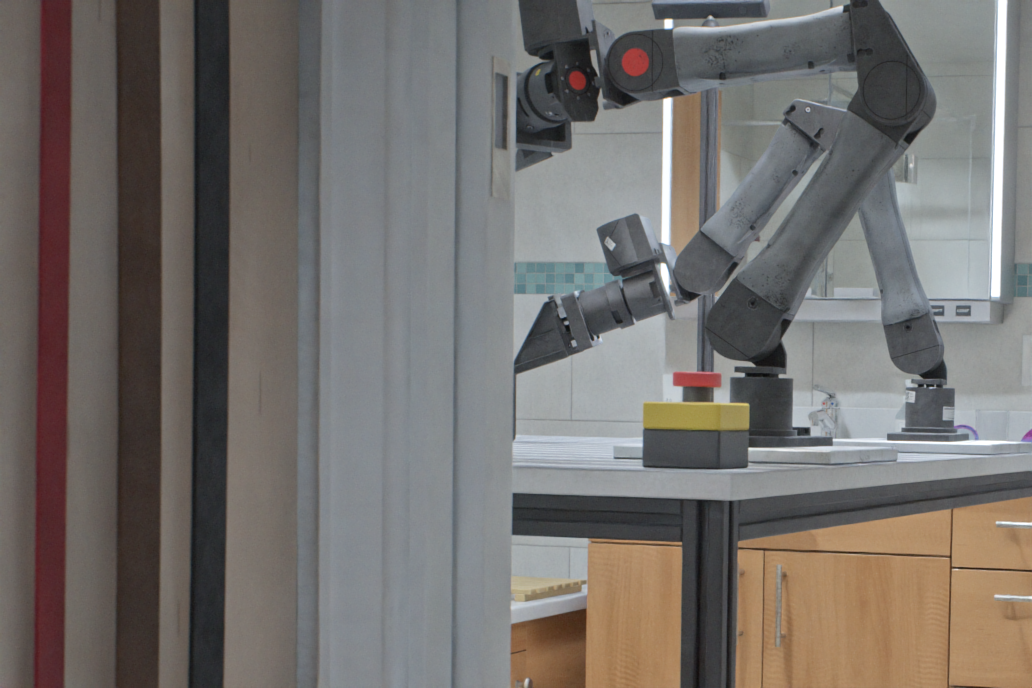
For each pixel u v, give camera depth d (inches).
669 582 171.37
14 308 42.23
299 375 52.47
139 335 43.33
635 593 172.24
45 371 40.78
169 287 47.16
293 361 52.16
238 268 49.73
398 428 51.37
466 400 53.10
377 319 51.39
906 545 165.74
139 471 43.53
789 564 168.48
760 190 101.05
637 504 64.72
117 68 42.48
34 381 42.90
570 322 101.31
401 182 51.00
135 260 43.11
